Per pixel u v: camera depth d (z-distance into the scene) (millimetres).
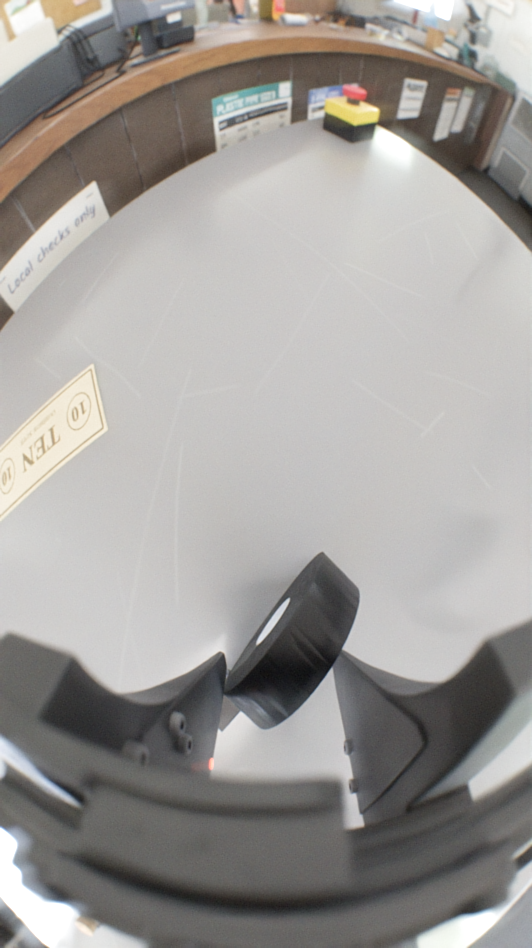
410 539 196
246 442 213
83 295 255
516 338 235
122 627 186
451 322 237
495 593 183
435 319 237
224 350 230
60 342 242
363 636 183
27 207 234
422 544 194
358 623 185
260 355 229
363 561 194
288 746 166
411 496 202
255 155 306
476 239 272
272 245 257
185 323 238
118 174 314
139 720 50
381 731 66
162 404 222
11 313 318
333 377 223
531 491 199
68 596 191
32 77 138
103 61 268
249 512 203
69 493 208
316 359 227
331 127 319
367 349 229
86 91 196
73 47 187
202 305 242
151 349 233
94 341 239
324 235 261
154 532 201
